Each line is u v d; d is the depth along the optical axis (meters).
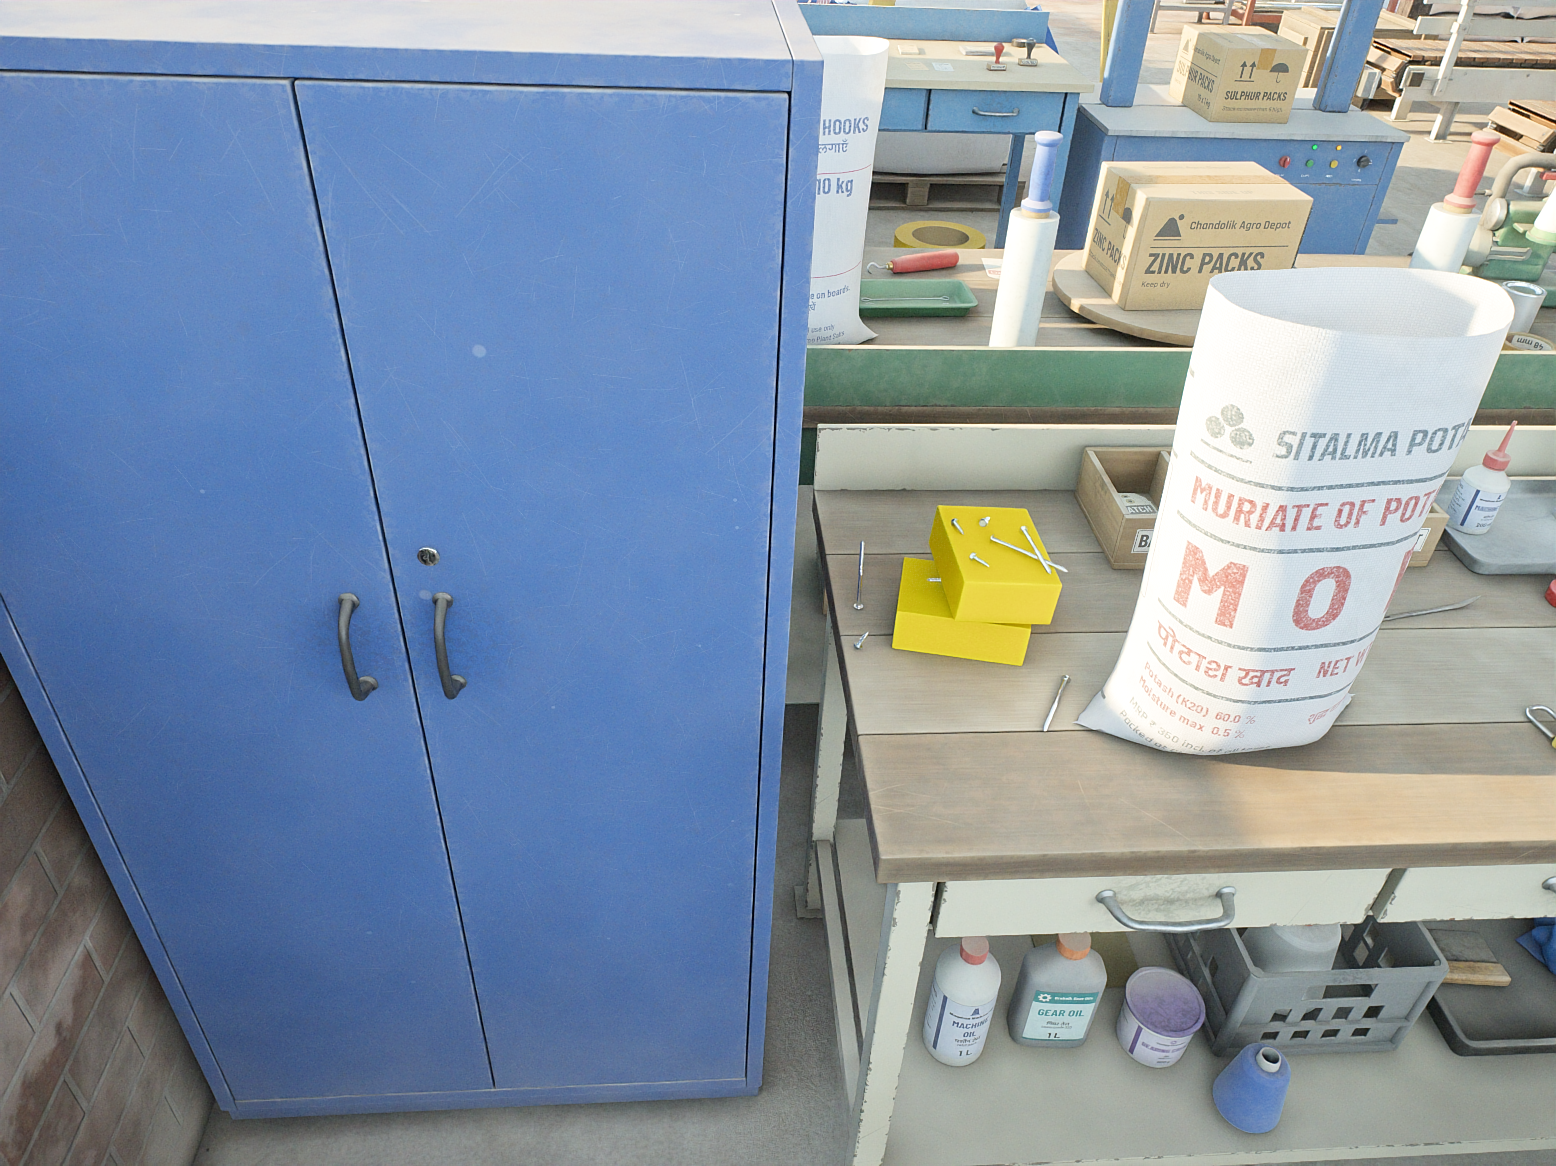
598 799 1.319
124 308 0.932
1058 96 3.447
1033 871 1.075
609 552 1.111
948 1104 1.543
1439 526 1.437
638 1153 1.671
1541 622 1.387
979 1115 1.533
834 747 1.788
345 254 0.918
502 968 1.499
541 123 0.868
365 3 0.956
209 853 1.327
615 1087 1.692
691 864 1.400
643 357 0.990
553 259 0.932
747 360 0.998
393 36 0.856
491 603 1.138
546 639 1.171
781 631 1.186
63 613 1.109
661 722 1.252
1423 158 6.334
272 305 0.939
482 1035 1.589
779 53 0.864
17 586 1.087
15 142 0.850
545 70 0.846
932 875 1.069
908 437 1.526
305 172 0.878
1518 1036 1.661
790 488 1.081
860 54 1.747
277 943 1.435
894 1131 1.510
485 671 1.191
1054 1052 1.612
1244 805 1.120
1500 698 1.268
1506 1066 1.624
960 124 3.477
